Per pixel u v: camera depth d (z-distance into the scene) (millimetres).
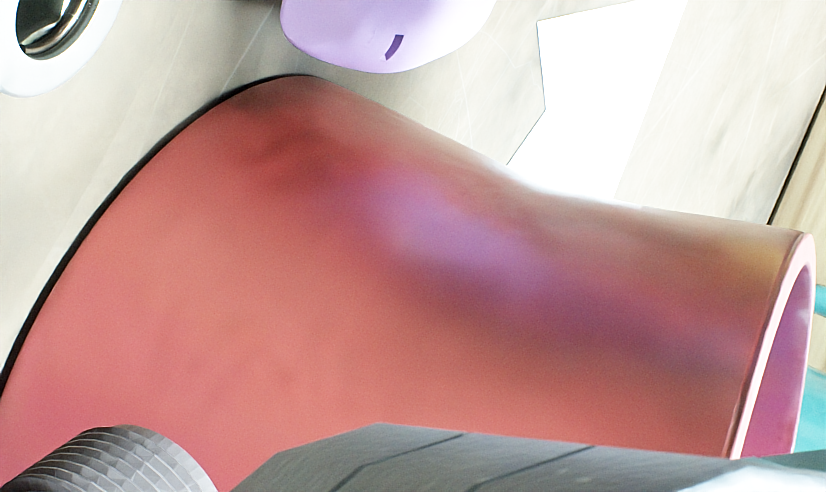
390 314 238
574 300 236
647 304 235
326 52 249
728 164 580
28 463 247
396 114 285
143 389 241
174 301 243
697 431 221
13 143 227
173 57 252
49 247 246
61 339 246
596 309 235
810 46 609
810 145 667
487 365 231
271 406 235
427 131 280
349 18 245
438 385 231
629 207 262
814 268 282
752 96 567
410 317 237
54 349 246
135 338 243
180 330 242
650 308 234
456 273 242
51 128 233
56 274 251
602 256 244
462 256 244
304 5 248
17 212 235
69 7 163
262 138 261
